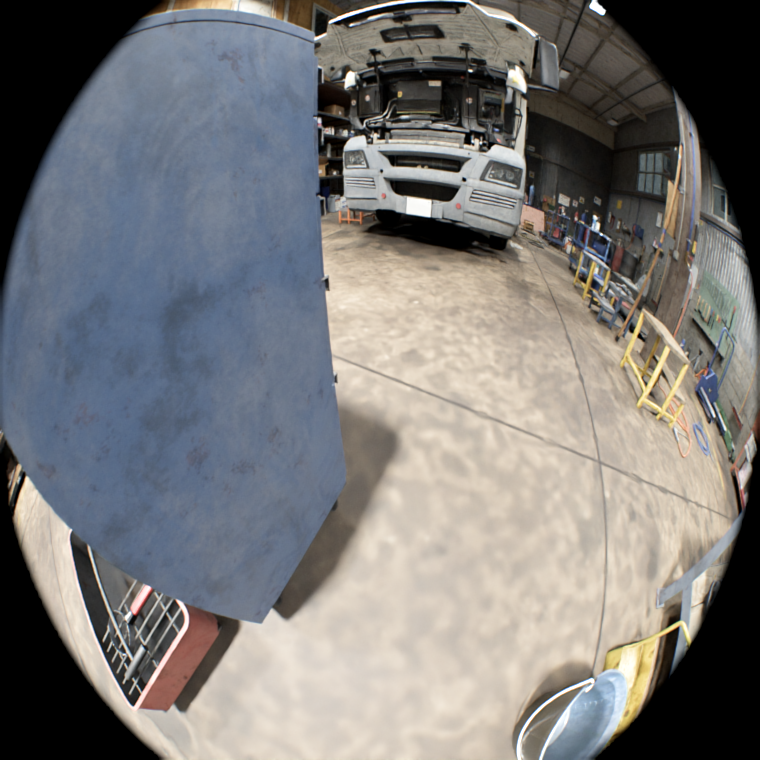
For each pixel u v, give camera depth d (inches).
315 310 13.67
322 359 15.78
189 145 4.15
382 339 55.39
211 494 9.13
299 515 17.84
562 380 46.93
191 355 7.13
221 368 8.64
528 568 22.22
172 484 6.96
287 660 15.73
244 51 3.43
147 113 2.11
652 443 31.08
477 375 47.47
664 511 19.03
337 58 58.49
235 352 9.17
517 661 14.30
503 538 25.61
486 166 75.53
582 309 80.19
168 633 11.48
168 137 3.31
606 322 75.26
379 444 36.32
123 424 4.72
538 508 27.72
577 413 39.76
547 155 227.13
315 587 22.19
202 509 8.63
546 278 102.18
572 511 26.25
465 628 18.61
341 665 16.16
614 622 11.86
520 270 104.03
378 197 104.87
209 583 9.12
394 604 21.24
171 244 5.16
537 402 42.19
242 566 11.90
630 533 20.19
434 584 22.64
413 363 49.64
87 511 2.91
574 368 50.33
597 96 92.33
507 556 23.88
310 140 8.69
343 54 56.03
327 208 230.54
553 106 170.90
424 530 27.34
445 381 46.08
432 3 22.99
